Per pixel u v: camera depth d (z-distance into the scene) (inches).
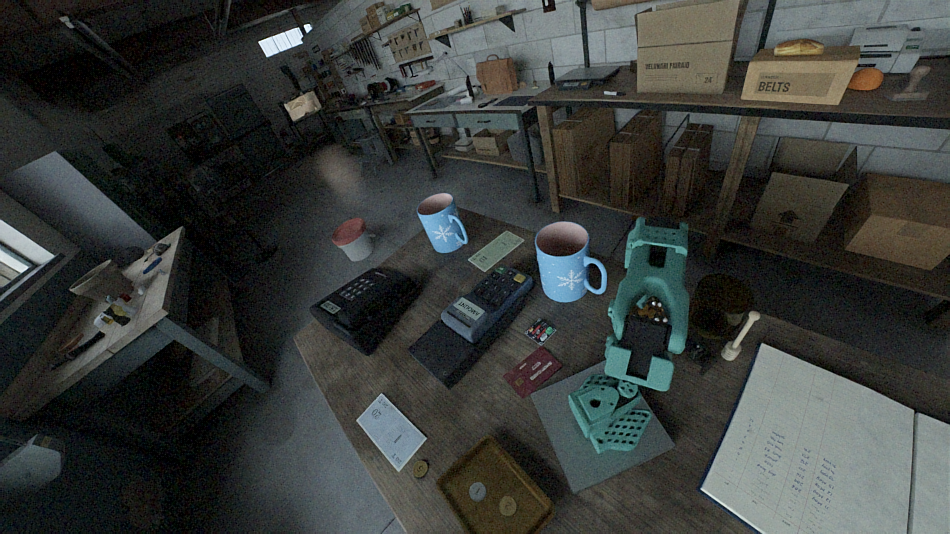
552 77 80.96
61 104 129.14
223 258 134.15
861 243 42.06
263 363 76.57
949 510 7.90
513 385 18.14
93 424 44.50
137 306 51.80
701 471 11.88
